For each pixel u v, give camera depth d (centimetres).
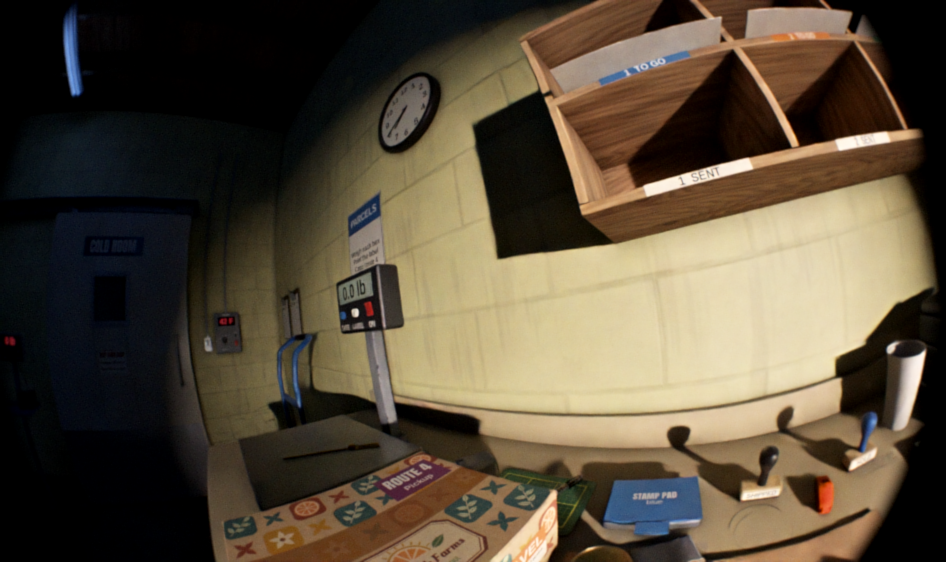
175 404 109.8
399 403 84.2
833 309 16.4
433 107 73.7
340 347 115.5
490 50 61.7
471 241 67.0
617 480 32.3
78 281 53.5
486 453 43.3
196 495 95.1
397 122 84.4
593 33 26.7
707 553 11.2
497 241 62.2
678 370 37.4
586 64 21.6
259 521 16.7
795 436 16.9
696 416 32.9
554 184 52.9
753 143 18.4
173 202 130.4
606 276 46.8
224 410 147.1
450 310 71.5
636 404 42.0
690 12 15.2
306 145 163.0
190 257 146.6
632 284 43.6
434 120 75.8
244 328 177.4
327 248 124.0
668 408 37.9
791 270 23.4
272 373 188.5
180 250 133.2
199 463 109.0
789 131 10.6
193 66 100.9
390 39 97.9
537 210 55.6
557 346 53.0
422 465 33.0
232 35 102.9
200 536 61.1
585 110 28.2
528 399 56.9
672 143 34.7
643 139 34.3
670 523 18.1
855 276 12.2
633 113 28.1
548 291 54.4
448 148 71.9
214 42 98.3
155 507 59.2
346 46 137.5
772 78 13.0
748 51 11.4
